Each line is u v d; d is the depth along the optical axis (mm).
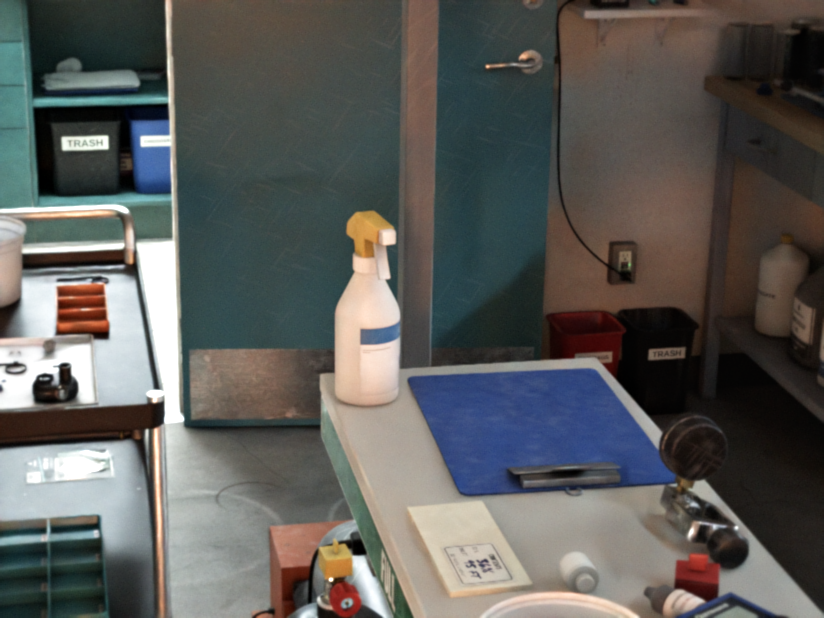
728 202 4511
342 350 1829
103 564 2614
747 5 4434
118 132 5953
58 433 2321
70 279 2920
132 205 5964
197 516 3944
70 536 2742
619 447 1739
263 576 3668
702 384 4687
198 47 4102
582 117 4441
